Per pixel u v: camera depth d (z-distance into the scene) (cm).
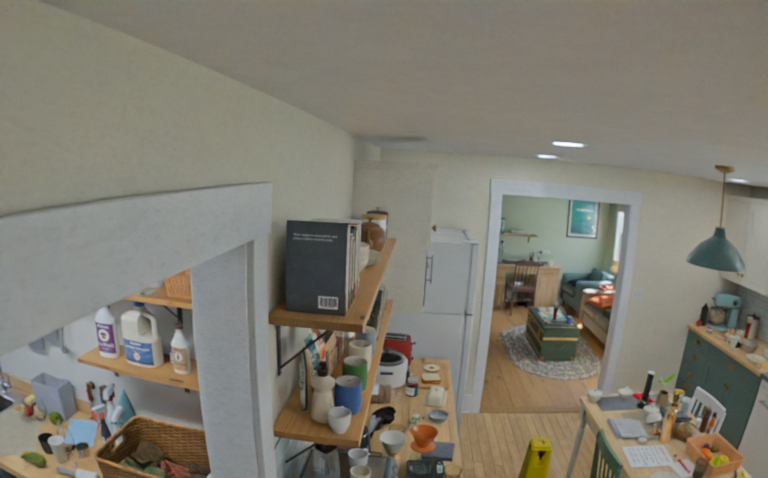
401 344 290.9
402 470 184.6
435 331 316.5
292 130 125.0
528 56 56.1
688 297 379.2
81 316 40.3
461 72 70.7
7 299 29.4
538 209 773.9
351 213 246.2
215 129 76.5
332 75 78.7
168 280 155.8
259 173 101.6
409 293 248.9
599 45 46.0
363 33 51.7
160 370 165.4
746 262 326.8
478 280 393.9
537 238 781.1
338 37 53.7
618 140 148.9
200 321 99.4
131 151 51.8
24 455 137.7
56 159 37.8
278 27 49.1
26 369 194.4
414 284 248.0
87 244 41.3
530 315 595.9
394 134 219.6
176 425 161.3
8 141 30.5
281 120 114.3
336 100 110.7
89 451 159.0
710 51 38.2
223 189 77.0
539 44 49.8
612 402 272.5
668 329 385.3
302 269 113.3
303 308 114.7
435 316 315.0
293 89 94.6
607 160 287.5
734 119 70.5
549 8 37.4
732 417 284.1
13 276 30.2
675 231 372.1
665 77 53.7
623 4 32.7
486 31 47.4
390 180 241.2
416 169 239.3
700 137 105.1
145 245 53.2
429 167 238.6
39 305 33.7
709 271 373.7
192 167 69.4
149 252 54.2
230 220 81.1
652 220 372.9
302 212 143.0
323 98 107.7
